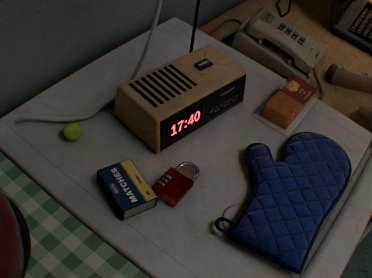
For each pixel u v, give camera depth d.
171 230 0.597
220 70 0.745
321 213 0.633
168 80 0.701
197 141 0.718
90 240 0.540
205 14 1.119
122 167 0.625
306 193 0.649
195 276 0.556
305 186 0.658
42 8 0.633
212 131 0.740
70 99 0.728
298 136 0.735
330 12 1.343
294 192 0.646
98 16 0.764
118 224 0.587
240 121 0.769
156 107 0.655
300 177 0.669
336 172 0.691
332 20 1.217
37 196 0.567
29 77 0.700
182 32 0.923
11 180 0.574
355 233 0.654
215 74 0.735
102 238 0.572
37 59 0.692
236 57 0.898
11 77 0.662
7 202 0.463
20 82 0.688
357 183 0.734
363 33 1.241
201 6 1.074
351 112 1.003
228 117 0.770
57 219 0.550
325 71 1.096
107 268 0.519
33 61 0.687
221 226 0.616
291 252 0.574
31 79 0.708
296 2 1.336
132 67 0.814
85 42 0.777
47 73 0.735
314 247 0.638
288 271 0.584
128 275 0.518
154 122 0.646
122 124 0.712
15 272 0.441
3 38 0.599
